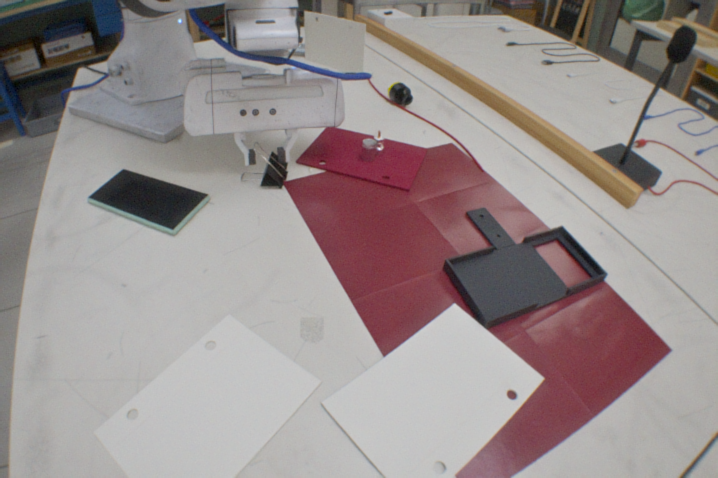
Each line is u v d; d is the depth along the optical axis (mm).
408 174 542
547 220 484
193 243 447
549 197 520
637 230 471
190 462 268
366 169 549
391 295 397
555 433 285
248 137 621
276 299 392
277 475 268
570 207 505
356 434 290
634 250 443
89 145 612
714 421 272
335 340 359
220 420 296
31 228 1561
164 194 499
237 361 337
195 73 465
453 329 362
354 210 492
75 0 1845
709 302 376
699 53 1361
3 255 1431
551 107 740
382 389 318
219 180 537
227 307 384
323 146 592
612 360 332
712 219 491
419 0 1212
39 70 2265
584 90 826
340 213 488
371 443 284
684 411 284
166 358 338
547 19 3451
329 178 540
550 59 975
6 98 2018
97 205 491
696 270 415
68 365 324
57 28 2170
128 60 654
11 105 2056
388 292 400
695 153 630
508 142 630
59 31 2398
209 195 501
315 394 319
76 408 294
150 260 426
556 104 753
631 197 494
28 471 247
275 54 456
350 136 614
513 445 281
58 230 458
